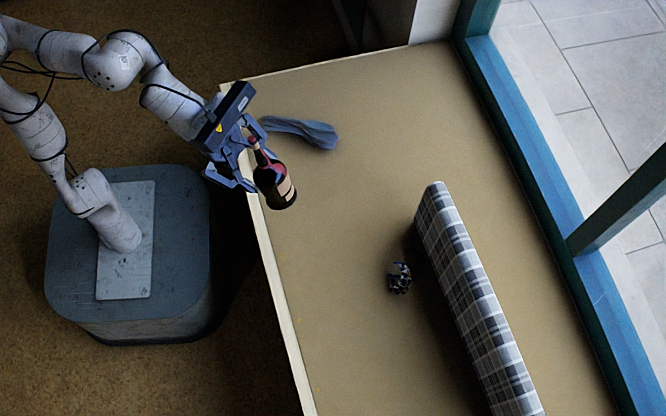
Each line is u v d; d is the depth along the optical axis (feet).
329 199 4.515
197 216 5.144
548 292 4.237
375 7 5.895
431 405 3.870
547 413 3.856
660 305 5.920
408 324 4.111
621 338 3.869
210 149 2.742
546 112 4.900
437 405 3.871
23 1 7.544
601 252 4.352
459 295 3.802
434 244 4.038
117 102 6.823
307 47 7.248
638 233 6.285
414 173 4.635
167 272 4.913
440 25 5.094
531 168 4.433
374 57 5.131
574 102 7.036
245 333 5.691
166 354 5.572
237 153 3.225
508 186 4.612
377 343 4.047
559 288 4.252
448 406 3.869
